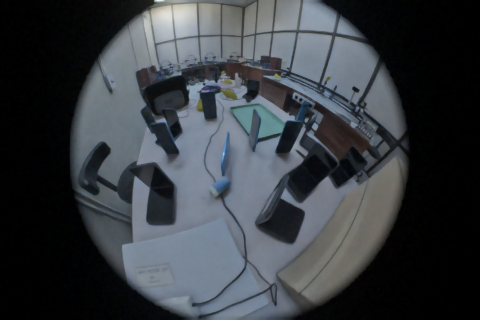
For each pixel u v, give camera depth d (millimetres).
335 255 98
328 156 265
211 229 195
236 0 1666
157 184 283
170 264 130
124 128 958
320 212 264
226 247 172
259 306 85
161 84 501
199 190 313
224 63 3544
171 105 605
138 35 1017
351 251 77
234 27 2839
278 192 189
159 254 139
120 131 867
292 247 207
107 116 631
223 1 1730
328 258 105
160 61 2735
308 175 346
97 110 478
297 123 318
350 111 838
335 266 76
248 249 211
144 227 210
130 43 835
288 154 422
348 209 193
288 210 270
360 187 216
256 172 364
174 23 1902
